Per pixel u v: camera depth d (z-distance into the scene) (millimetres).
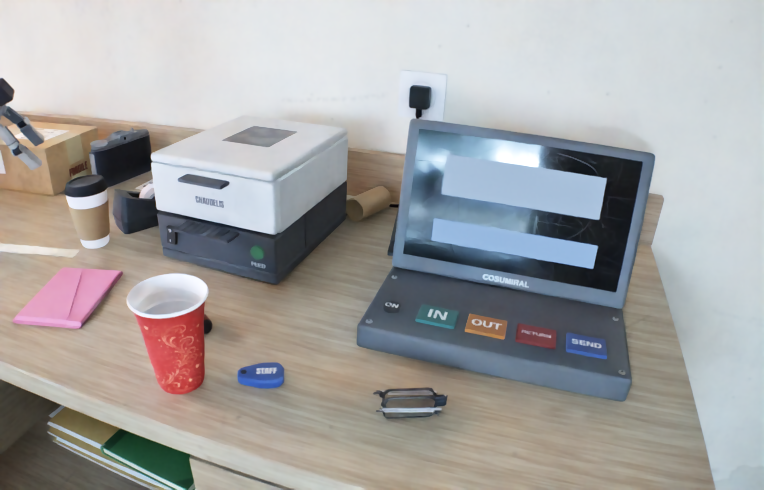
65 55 1170
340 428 530
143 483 913
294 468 483
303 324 683
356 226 942
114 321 665
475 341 612
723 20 769
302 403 559
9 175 1014
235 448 499
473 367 608
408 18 922
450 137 694
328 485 478
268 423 530
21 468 924
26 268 766
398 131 1016
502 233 699
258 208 710
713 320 978
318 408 553
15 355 590
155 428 524
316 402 561
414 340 617
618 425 540
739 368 1000
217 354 621
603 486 470
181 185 740
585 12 832
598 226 663
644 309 741
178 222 771
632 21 815
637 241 655
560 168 663
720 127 837
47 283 717
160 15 1058
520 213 688
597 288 678
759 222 877
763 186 851
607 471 486
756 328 956
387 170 1018
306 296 740
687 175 887
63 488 898
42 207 963
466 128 688
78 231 811
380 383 592
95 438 930
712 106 828
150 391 559
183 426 518
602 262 670
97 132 1105
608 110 886
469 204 704
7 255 797
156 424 521
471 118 965
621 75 856
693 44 799
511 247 699
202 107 1120
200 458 533
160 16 1059
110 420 546
